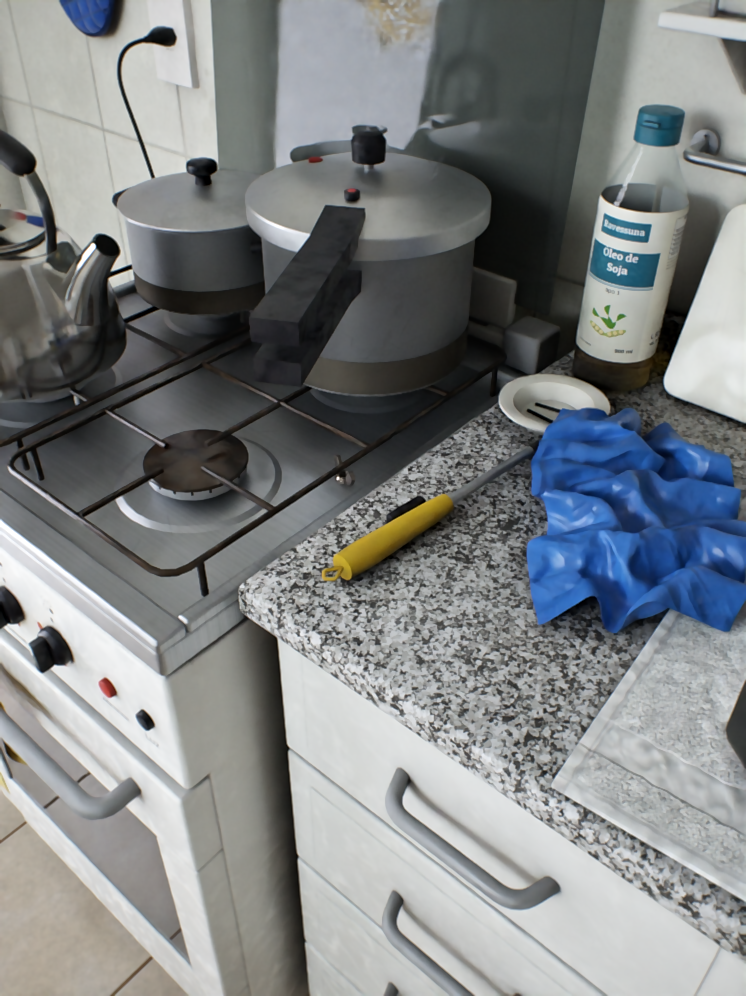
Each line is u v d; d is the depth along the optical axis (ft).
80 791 2.551
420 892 2.387
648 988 1.864
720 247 2.597
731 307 2.602
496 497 2.353
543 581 2.051
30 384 2.622
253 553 2.314
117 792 2.546
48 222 2.536
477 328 3.109
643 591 1.981
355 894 2.704
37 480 2.556
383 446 2.708
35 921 4.311
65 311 2.612
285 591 2.064
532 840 1.890
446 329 2.650
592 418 2.481
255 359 1.969
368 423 2.808
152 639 2.035
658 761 1.685
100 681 2.368
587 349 2.735
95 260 2.510
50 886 4.452
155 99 4.097
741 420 2.629
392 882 2.479
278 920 3.213
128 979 4.102
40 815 3.846
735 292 2.589
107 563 2.279
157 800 2.518
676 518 2.228
